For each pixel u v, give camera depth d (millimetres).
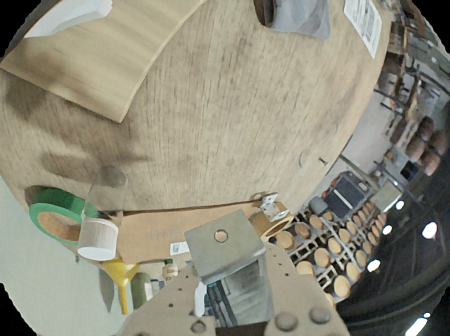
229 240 71
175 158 141
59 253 147
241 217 82
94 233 66
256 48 95
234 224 78
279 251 77
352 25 87
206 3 60
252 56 99
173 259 343
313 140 215
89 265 239
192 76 96
